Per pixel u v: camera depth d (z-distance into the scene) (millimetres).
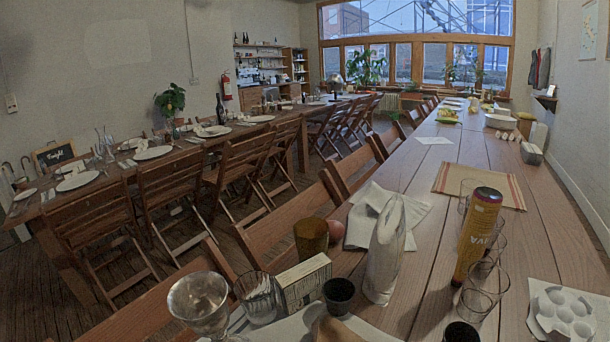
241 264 1542
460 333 313
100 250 1454
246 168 1952
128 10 2219
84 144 2200
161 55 2756
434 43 4869
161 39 2690
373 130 4240
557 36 2473
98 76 2170
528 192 738
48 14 1501
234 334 370
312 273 408
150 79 2722
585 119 1767
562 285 363
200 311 306
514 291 388
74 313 1028
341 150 3594
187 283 292
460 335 313
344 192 1014
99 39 2055
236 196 2438
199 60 3246
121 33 2245
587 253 415
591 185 1546
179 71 3034
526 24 3506
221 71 3612
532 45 3597
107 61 2210
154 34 2591
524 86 4006
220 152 2441
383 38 5456
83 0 1754
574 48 1962
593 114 1599
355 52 5463
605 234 1179
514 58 3930
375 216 693
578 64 1893
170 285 474
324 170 906
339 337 348
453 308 388
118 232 1858
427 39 4875
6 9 1120
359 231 607
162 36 2688
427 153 1173
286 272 409
